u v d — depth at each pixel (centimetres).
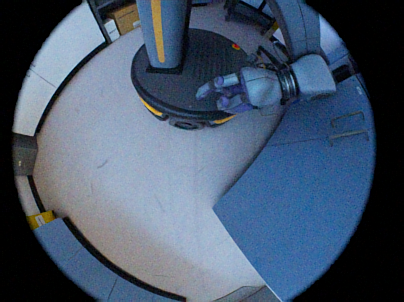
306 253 6.9
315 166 20.1
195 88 37.6
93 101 56.2
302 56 9.8
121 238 50.6
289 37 7.3
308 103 41.2
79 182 50.1
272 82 14.7
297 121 42.9
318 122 27.5
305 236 10.2
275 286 5.3
